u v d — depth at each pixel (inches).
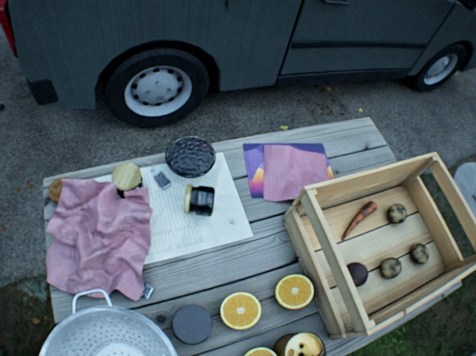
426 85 90.08
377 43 64.31
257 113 75.96
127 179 25.39
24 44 39.38
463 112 92.45
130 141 66.91
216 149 31.29
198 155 27.93
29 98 69.79
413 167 27.84
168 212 27.13
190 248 25.75
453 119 89.00
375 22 58.46
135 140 67.22
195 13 46.07
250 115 75.30
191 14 46.01
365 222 28.84
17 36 37.74
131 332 20.12
